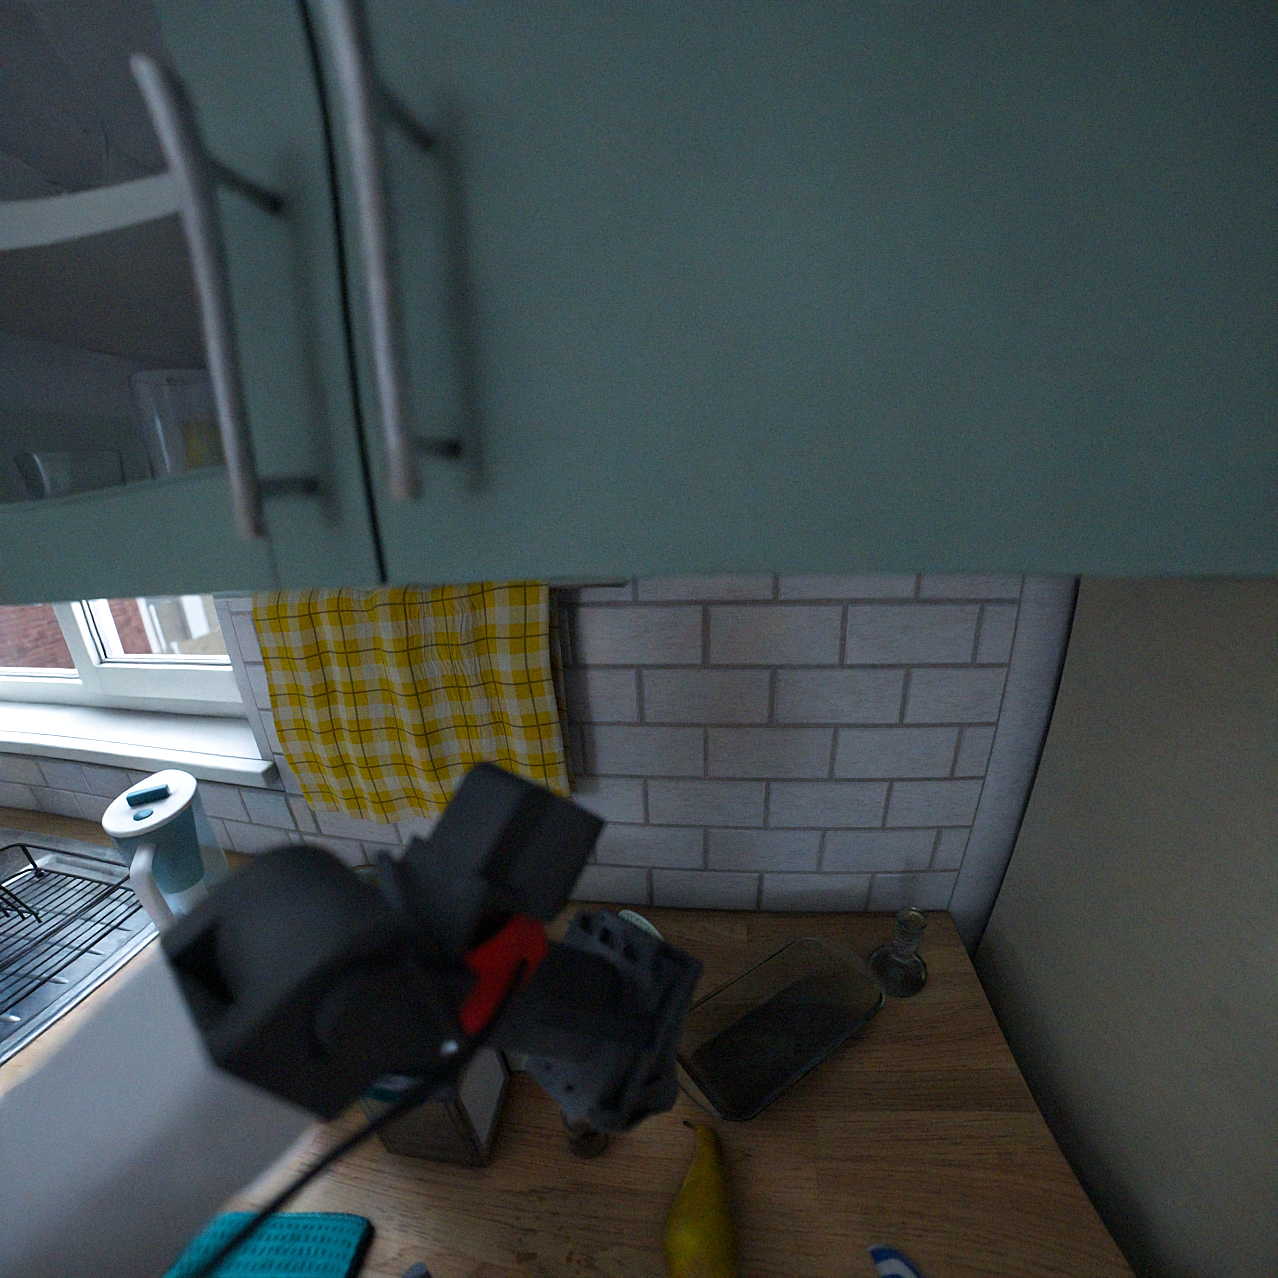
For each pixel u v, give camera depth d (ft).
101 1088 0.351
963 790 1.939
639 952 0.866
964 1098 1.386
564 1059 0.753
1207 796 1.042
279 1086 0.396
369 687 1.914
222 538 0.801
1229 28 0.436
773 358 0.604
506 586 1.711
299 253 0.632
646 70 0.507
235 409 0.585
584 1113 0.710
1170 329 0.510
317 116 0.567
